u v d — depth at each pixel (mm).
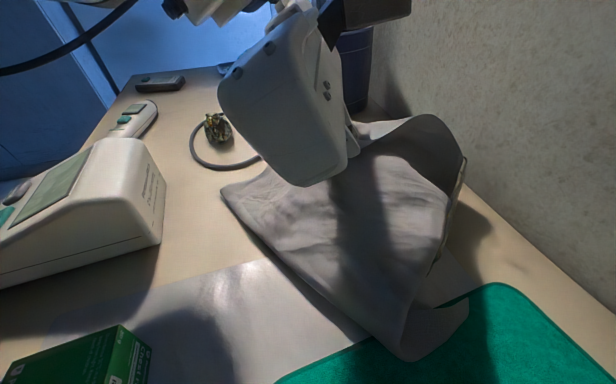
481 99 292
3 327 228
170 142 439
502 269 249
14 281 246
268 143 143
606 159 202
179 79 614
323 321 218
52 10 1282
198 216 312
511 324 210
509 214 289
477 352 196
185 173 375
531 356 194
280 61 123
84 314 230
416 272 183
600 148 204
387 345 182
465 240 274
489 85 279
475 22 280
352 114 471
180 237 290
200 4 150
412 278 182
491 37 267
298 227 243
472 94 302
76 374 157
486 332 206
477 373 187
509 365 190
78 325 224
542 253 264
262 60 128
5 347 217
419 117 284
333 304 217
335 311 224
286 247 242
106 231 246
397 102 457
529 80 241
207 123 409
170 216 314
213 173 373
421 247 192
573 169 223
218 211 317
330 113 164
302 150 143
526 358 193
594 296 231
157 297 238
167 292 241
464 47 299
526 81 243
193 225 302
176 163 394
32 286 254
